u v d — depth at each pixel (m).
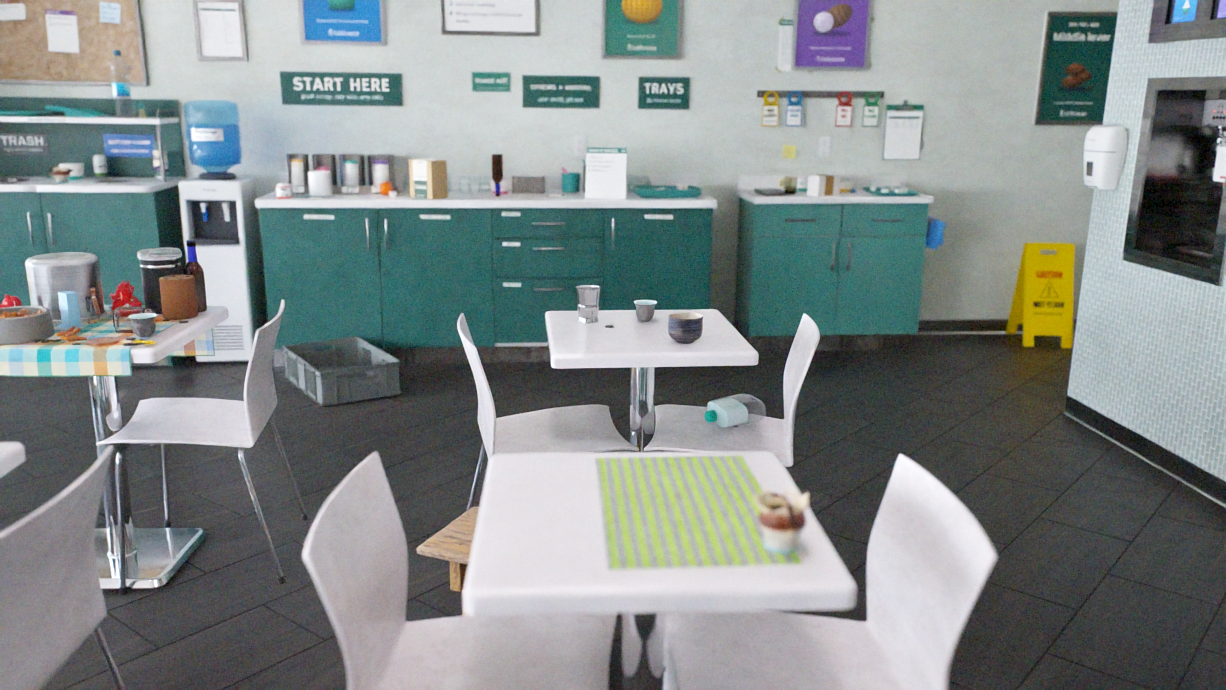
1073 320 6.423
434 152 5.786
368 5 5.551
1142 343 4.219
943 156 6.084
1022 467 4.106
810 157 6.006
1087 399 4.624
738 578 1.503
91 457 4.110
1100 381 4.520
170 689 2.545
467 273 5.395
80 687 2.554
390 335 5.437
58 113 5.525
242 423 3.181
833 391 5.113
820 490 3.842
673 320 2.863
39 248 5.201
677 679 1.816
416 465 4.052
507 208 5.331
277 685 2.563
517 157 5.839
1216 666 2.705
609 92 5.799
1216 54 3.769
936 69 5.951
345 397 4.829
